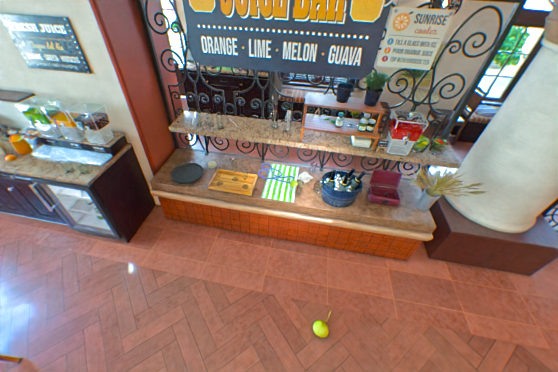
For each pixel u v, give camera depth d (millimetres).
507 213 2175
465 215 2397
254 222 2634
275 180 2558
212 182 2504
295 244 2694
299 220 2470
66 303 2176
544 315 2169
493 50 1751
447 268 2503
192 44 1343
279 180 2543
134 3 2004
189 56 4569
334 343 1985
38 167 2161
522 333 2058
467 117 3939
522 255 2291
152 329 2037
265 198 2365
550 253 2206
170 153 2910
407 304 2226
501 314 2173
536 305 2236
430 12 1690
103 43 1854
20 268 2413
